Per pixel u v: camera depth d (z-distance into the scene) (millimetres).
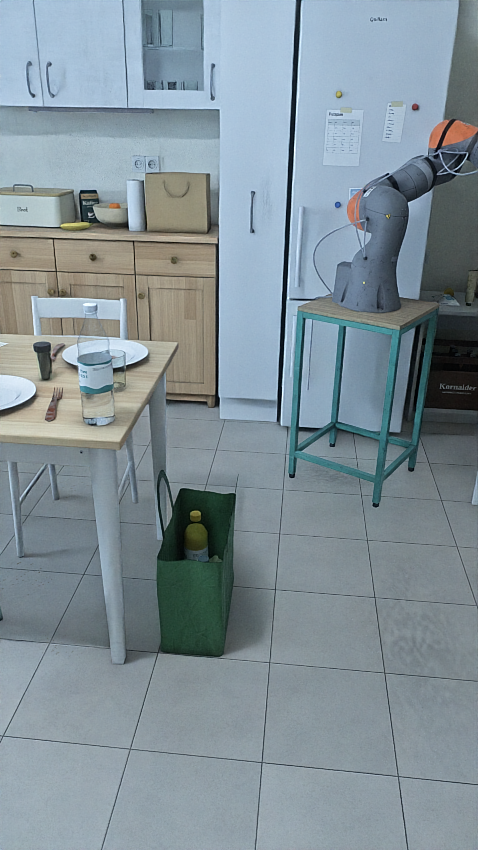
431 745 1675
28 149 3474
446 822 1492
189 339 3400
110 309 2361
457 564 2359
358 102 2647
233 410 3425
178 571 1820
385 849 1435
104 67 2972
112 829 1465
